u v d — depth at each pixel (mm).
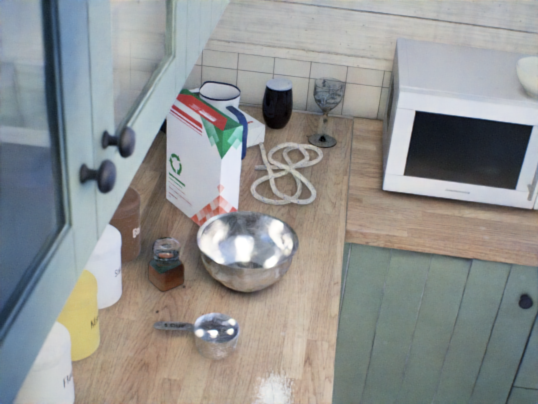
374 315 2040
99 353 1441
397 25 2220
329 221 1880
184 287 1625
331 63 2305
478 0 2155
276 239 1703
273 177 2006
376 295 2004
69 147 715
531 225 1937
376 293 2001
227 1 1558
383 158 2099
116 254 1511
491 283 1944
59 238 732
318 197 1969
